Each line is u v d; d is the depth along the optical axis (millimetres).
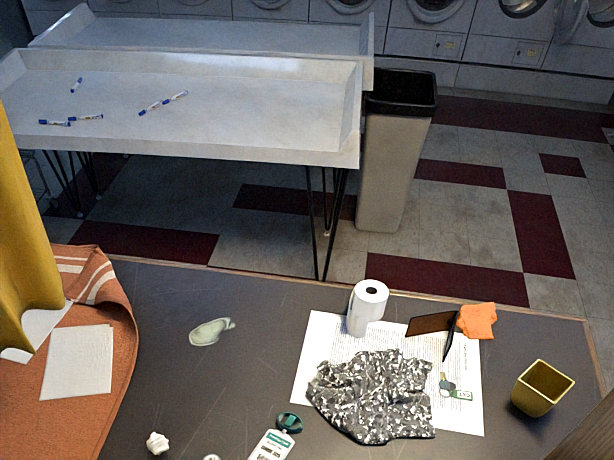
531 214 3000
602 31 3580
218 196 3126
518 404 996
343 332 1147
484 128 3692
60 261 1308
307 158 1837
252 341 1132
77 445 967
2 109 655
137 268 1292
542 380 997
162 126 1939
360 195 2705
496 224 2935
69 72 2301
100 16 4225
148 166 3363
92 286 1207
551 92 4013
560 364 1085
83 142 1915
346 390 1001
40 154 3493
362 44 2405
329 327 1157
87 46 2304
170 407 1023
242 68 2211
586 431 756
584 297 2546
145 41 2543
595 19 3847
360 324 1100
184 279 1264
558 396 983
